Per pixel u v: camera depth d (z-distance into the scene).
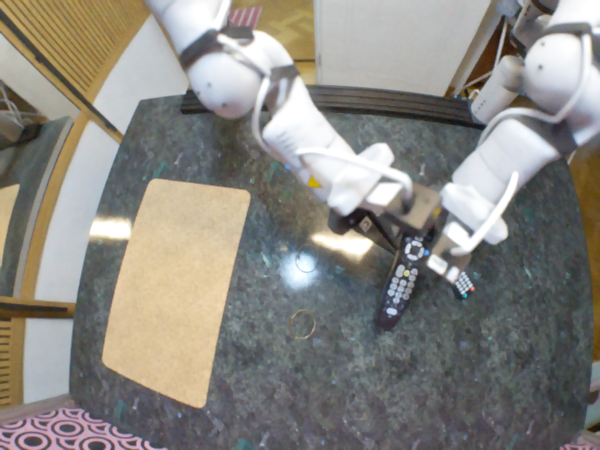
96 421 0.459
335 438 0.453
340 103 0.687
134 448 0.412
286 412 0.480
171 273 0.593
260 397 0.494
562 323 0.466
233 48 0.185
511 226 0.565
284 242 0.601
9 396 0.419
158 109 0.779
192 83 0.220
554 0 0.215
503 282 0.524
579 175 1.323
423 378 0.479
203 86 0.210
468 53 1.220
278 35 1.916
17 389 0.454
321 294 0.558
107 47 0.809
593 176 1.309
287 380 0.504
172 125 0.746
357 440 0.447
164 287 0.583
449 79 1.261
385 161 0.250
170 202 0.654
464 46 1.023
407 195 0.197
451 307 0.522
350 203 0.245
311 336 0.531
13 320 0.503
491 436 0.406
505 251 0.547
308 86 0.710
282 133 0.248
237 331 0.544
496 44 1.139
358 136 0.677
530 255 0.535
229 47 0.183
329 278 0.567
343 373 0.500
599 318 1.002
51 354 0.636
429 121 0.680
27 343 0.544
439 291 0.536
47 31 0.509
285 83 0.250
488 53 1.222
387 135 0.672
